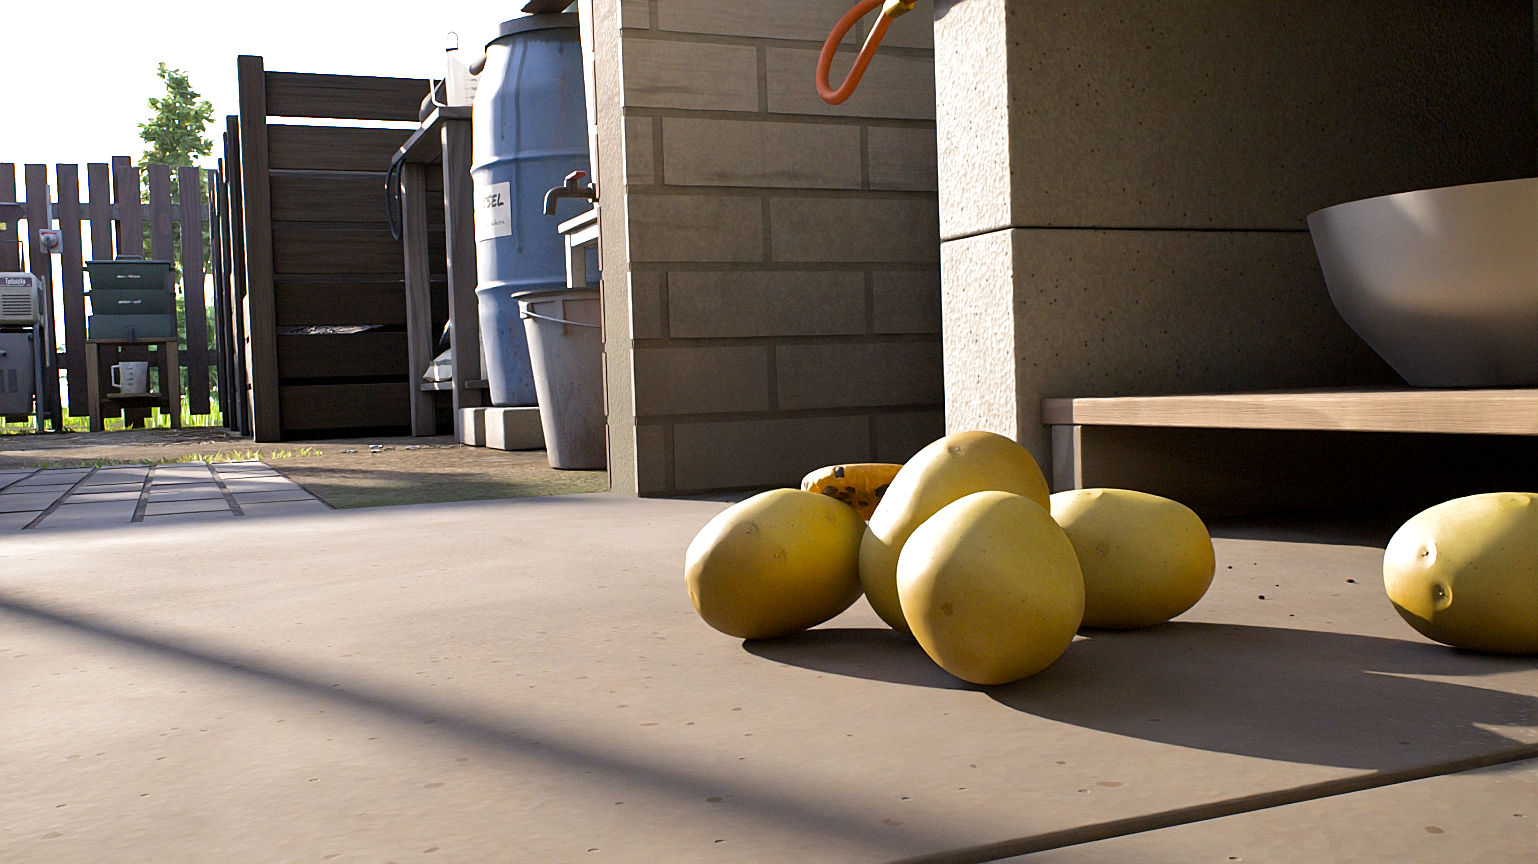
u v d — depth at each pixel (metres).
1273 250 1.203
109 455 3.391
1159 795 0.398
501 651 0.653
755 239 1.576
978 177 1.144
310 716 0.533
